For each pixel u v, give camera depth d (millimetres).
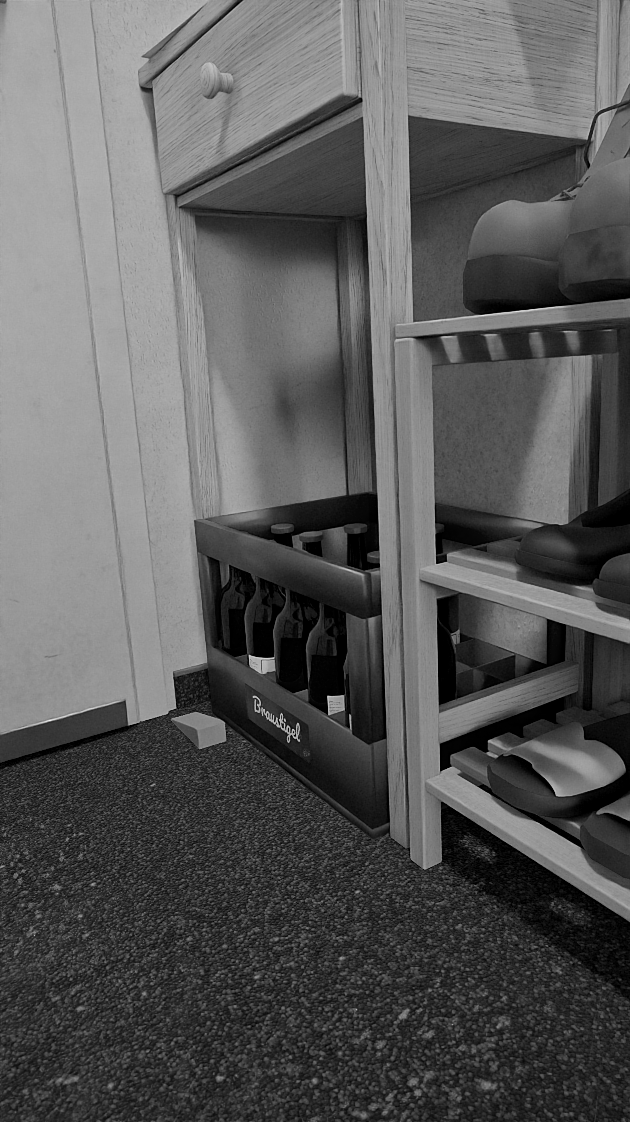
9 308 950
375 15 640
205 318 1112
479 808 708
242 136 816
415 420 680
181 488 1137
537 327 573
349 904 744
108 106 995
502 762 737
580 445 872
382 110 655
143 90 1014
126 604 1112
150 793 959
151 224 1049
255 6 754
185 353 1069
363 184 947
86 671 1081
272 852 829
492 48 707
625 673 919
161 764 1028
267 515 1149
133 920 739
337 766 878
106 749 1078
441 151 814
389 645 781
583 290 516
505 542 784
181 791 960
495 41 707
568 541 628
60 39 942
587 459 867
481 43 699
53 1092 566
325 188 957
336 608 821
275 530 1116
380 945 690
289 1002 634
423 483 697
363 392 1223
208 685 1210
